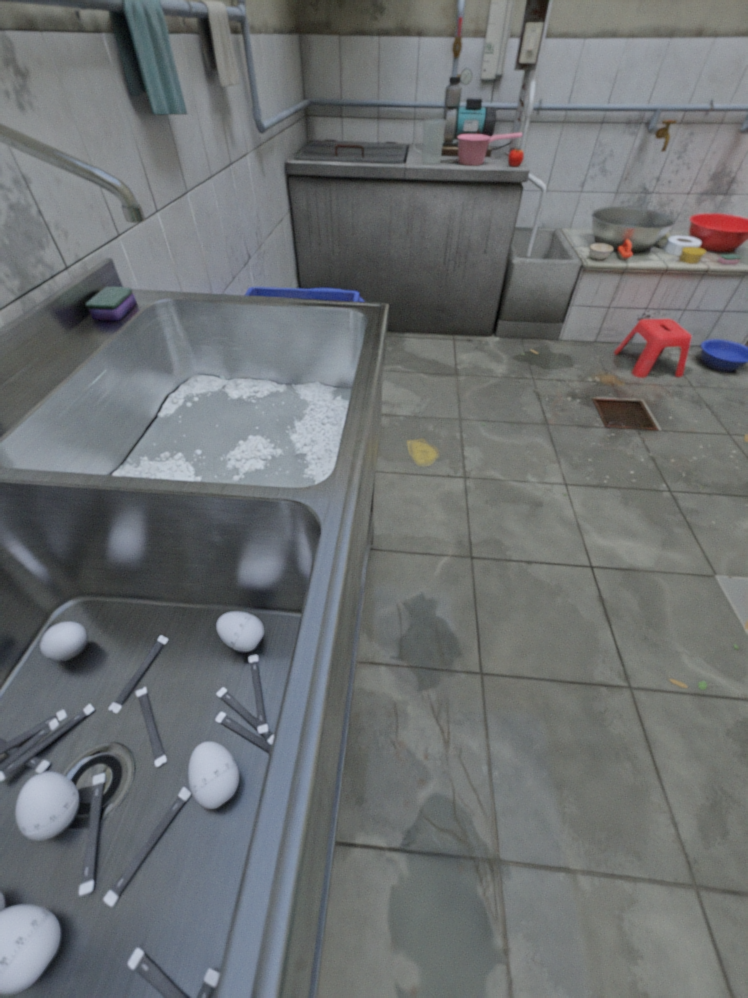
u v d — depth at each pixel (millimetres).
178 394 1016
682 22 2129
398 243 2314
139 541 620
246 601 704
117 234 975
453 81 2091
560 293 2426
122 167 980
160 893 482
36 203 770
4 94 703
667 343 2233
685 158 2470
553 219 2713
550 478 1781
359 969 840
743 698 1195
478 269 2372
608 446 1930
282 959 273
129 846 509
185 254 1265
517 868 943
